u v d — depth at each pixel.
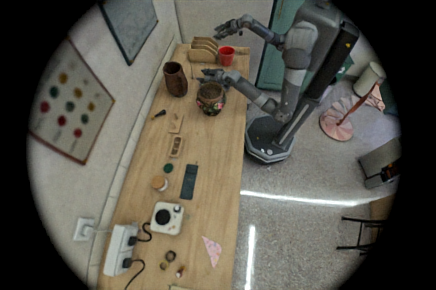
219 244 0.660
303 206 1.542
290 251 1.380
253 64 1.468
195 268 0.623
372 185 1.498
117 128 0.709
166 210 0.669
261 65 1.872
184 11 1.117
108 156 0.670
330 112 1.824
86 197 0.562
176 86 0.911
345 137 1.823
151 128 0.910
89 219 0.569
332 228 1.438
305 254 1.361
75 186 0.509
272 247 1.404
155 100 0.995
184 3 1.063
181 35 1.301
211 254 0.643
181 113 0.947
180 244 0.663
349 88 2.180
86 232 0.526
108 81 0.609
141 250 0.654
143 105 0.889
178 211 0.673
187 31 1.263
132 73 0.758
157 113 0.928
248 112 2.030
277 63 1.756
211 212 0.715
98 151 0.608
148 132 0.899
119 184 0.753
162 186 0.711
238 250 1.406
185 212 0.718
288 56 0.621
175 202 0.738
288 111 0.764
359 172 1.656
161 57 1.031
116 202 0.739
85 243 0.555
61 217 0.449
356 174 1.648
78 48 0.440
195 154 0.835
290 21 1.327
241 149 0.838
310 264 1.321
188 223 0.698
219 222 0.697
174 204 0.688
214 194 0.748
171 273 0.616
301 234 1.436
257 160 1.655
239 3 1.021
